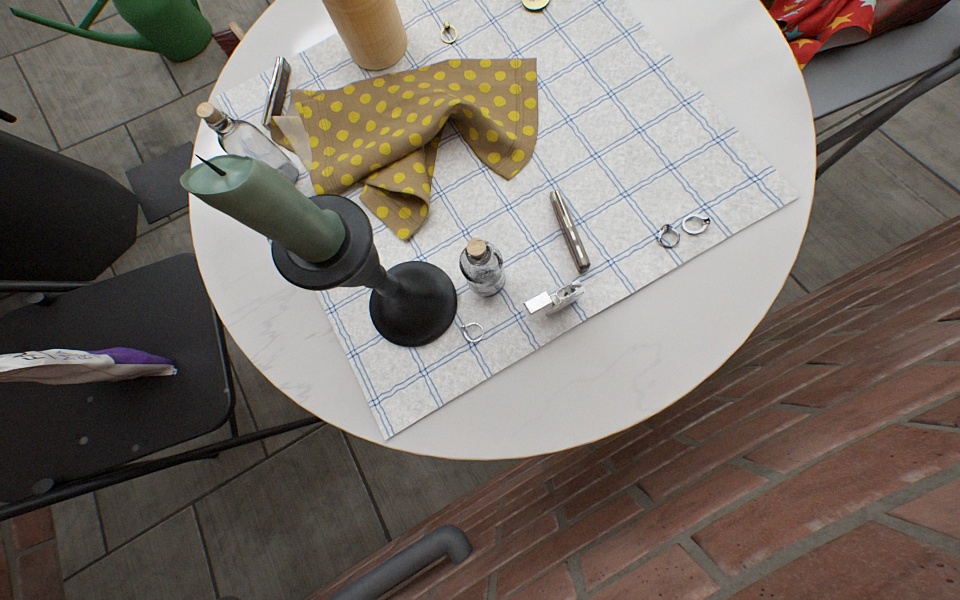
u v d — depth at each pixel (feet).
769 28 1.330
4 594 3.172
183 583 3.333
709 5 1.375
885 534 0.834
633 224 1.209
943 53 2.168
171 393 2.157
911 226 3.426
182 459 2.397
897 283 2.371
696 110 1.278
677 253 1.173
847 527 0.896
